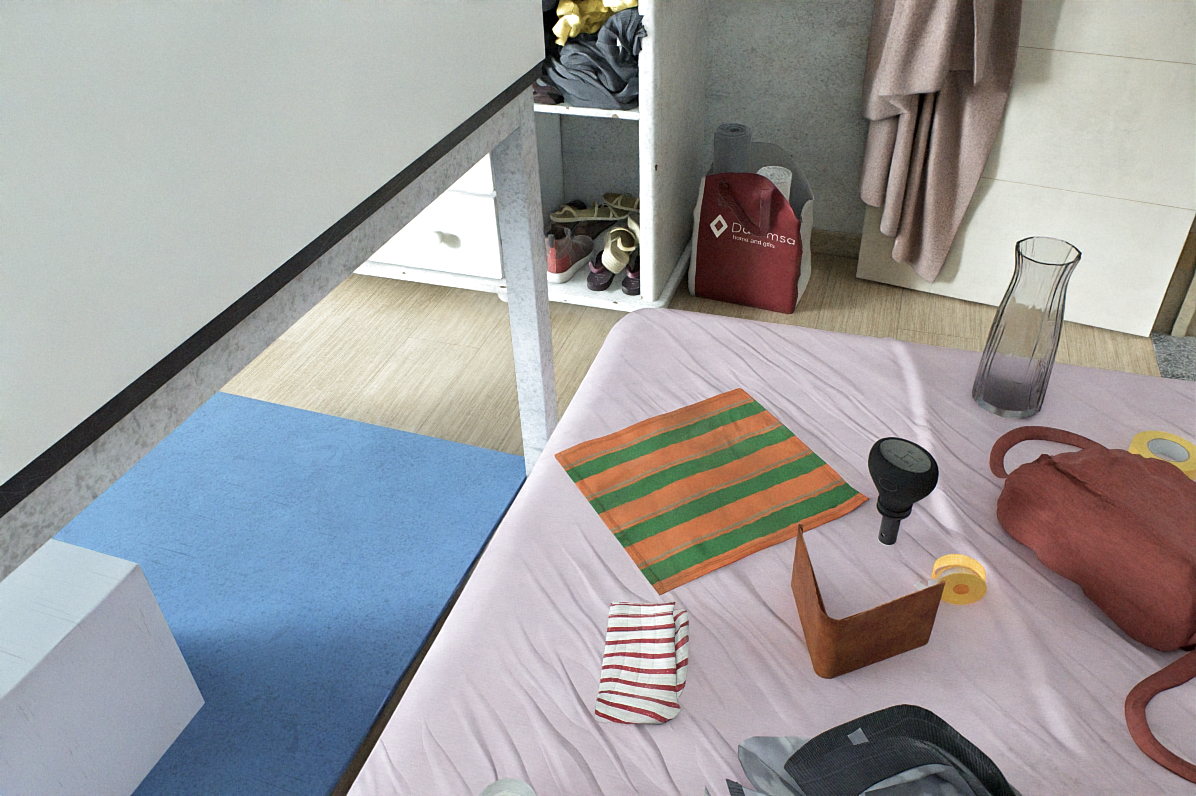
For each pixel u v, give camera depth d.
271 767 1.133
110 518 1.494
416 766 0.770
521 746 0.780
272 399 2.137
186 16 0.613
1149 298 2.158
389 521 1.468
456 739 0.789
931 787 0.710
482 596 0.916
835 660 0.807
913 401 1.139
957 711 0.795
